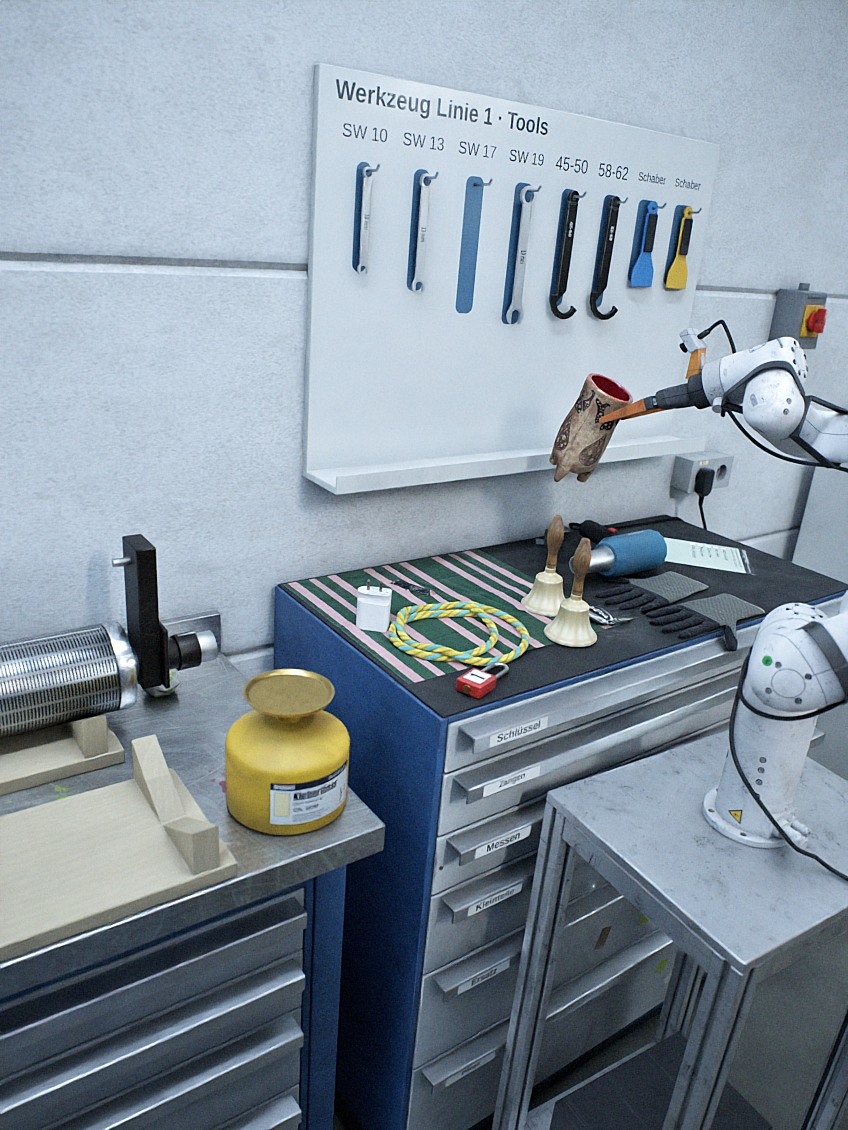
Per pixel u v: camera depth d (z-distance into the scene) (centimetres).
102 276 111.6
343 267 129.4
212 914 91.9
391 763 120.0
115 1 101.3
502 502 168.1
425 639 127.8
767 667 97.1
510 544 170.3
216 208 117.0
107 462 120.6
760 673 97.8
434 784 111.6
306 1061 117.8
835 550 224.2
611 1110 138.6
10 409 110.7
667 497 198.2
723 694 140.2
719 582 159.7
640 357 174.2
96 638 110.6
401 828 120.5
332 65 117.7
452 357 147.0
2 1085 88.8
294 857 96.4
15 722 104.2
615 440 178.5
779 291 195.2
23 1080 89.6
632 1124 136.5
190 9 106.3
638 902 105.6
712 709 146.8
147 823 96.7
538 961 126.1
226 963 102.0
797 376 118.0
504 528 170.9
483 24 130.2
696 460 191.3
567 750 120.5
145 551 109.4
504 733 110.3
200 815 98.7
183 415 124.7
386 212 130.3
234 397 128.3
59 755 107.2
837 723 231.2
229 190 117.2
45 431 114.2
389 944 129.3
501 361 153.5
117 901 85.3
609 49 145.3
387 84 123.2
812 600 155.2
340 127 121.4
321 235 125.5
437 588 146.4
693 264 173.8
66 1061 92.2
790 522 234.4
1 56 96.7
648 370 177.0
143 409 120.9
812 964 203.6
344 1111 157.6
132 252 112.7
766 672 97.3
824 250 200.8
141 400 120.3
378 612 127.6
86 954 84.1
